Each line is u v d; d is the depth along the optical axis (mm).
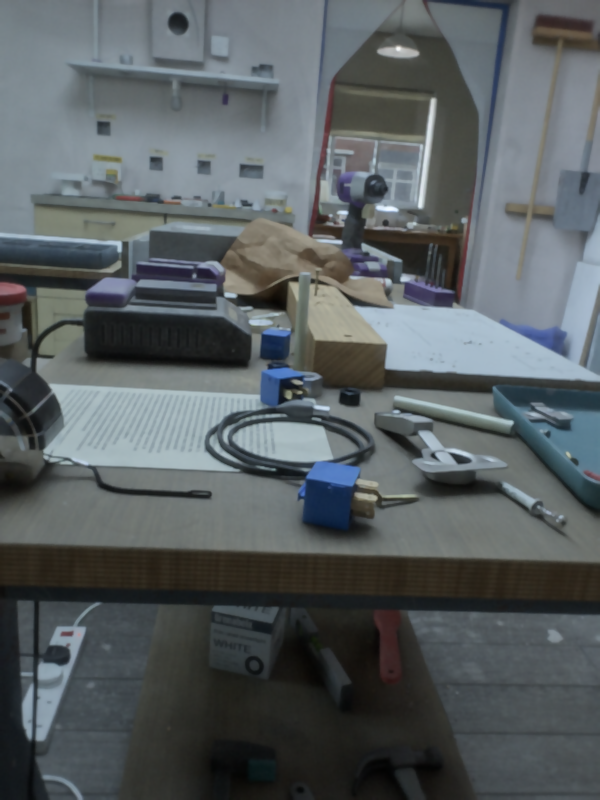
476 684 1463
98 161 3488
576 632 1672
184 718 959
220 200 3479
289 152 3540
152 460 425
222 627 1039
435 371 644
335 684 1009
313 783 869
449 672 1491
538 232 3756
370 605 381
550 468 467
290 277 1010
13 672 391
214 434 478
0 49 3306
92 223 3114
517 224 3735
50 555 321
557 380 655
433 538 355
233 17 3335
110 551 323
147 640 1516
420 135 7125
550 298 3873
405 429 477
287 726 959
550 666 1538
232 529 348
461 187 7268
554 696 1442
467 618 1694
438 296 1140
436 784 883
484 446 501
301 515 369
